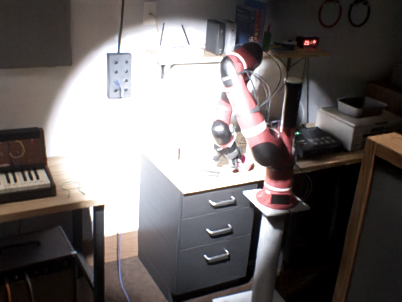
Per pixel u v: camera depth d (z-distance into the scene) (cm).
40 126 267.1
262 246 262.3
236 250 288.0
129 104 286.2
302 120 338.2
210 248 278.1
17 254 243.8
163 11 275.0
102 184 248.2
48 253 246.3
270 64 321.1
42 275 245.2
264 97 328.7
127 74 273.2
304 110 348.9
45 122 267.6
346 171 309.4
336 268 331.0
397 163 108.8
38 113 264.1
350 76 357.0
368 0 338.8
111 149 291.5
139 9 268.4
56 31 247.9
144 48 277.9
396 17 356.4
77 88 268.8
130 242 320.9
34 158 245.6
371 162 115.2
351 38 344.3
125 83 274.6
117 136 290.1
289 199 248.2
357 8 337.0
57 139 274.2
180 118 305.2
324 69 343.5
